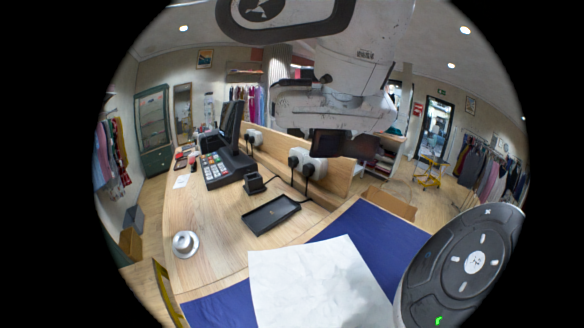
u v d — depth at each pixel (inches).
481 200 33.21
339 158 18.32
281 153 27.64
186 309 2.96
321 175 19.86
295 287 8.32
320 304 6.98
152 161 62.78
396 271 9.16
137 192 42.62
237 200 17.23
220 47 77.17
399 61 101.42
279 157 28.58
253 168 22.42
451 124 102.97
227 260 9.41
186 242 8.64
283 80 6.15
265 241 12.36
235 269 8.83
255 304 6.25
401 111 124.73
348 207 18.10
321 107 7.57
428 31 29.94
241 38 2.61
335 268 10.19
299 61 147.07
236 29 2.11
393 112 7.08
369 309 6.11
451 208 64.90
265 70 114.59
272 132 27.99
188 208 13.71
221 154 25.55
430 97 111.82
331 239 13.27
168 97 64.04
